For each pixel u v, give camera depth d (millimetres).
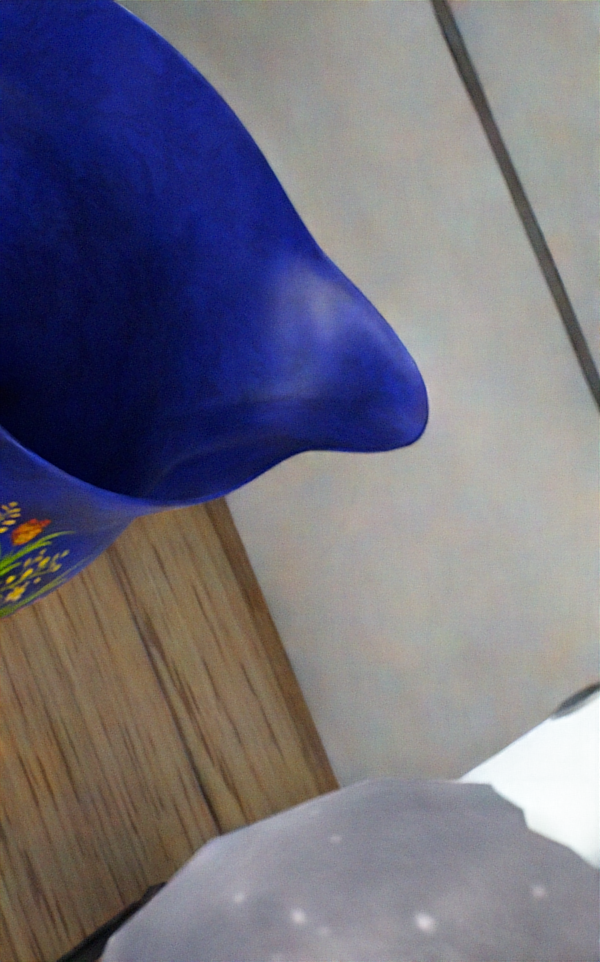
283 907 78
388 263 607
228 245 487
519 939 76
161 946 80
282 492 635
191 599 621
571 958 76
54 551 455
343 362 487
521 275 588
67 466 515
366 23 600
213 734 611
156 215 493
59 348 521
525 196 584
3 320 527
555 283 584
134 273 504
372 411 485
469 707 615
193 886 82
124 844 579
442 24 589
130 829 582
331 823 81
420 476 612
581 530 590
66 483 423
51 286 519
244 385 489
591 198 575
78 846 569
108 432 509
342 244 613
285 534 636
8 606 467
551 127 578
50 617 586
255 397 487
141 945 81
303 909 78
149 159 490
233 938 78
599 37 568
